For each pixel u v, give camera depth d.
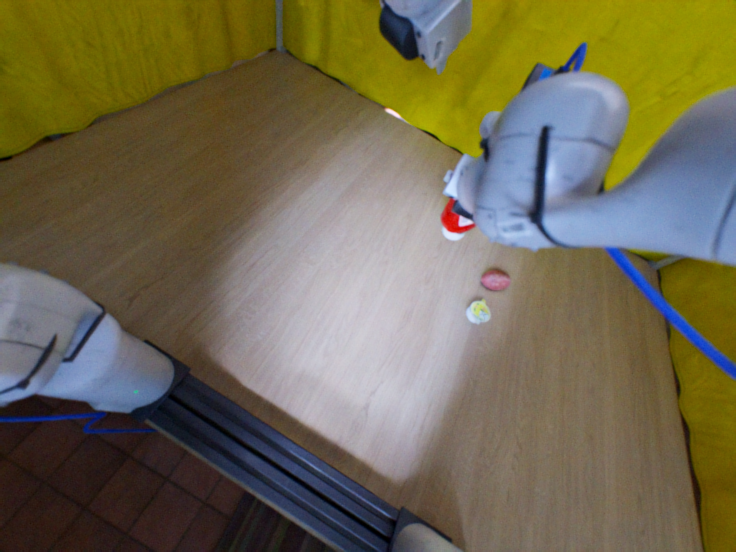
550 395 0.712
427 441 0.584
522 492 0.583
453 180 0.364
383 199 0.908
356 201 0.873
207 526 0.961
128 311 0.561
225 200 0.750
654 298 0.172
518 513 0.562
